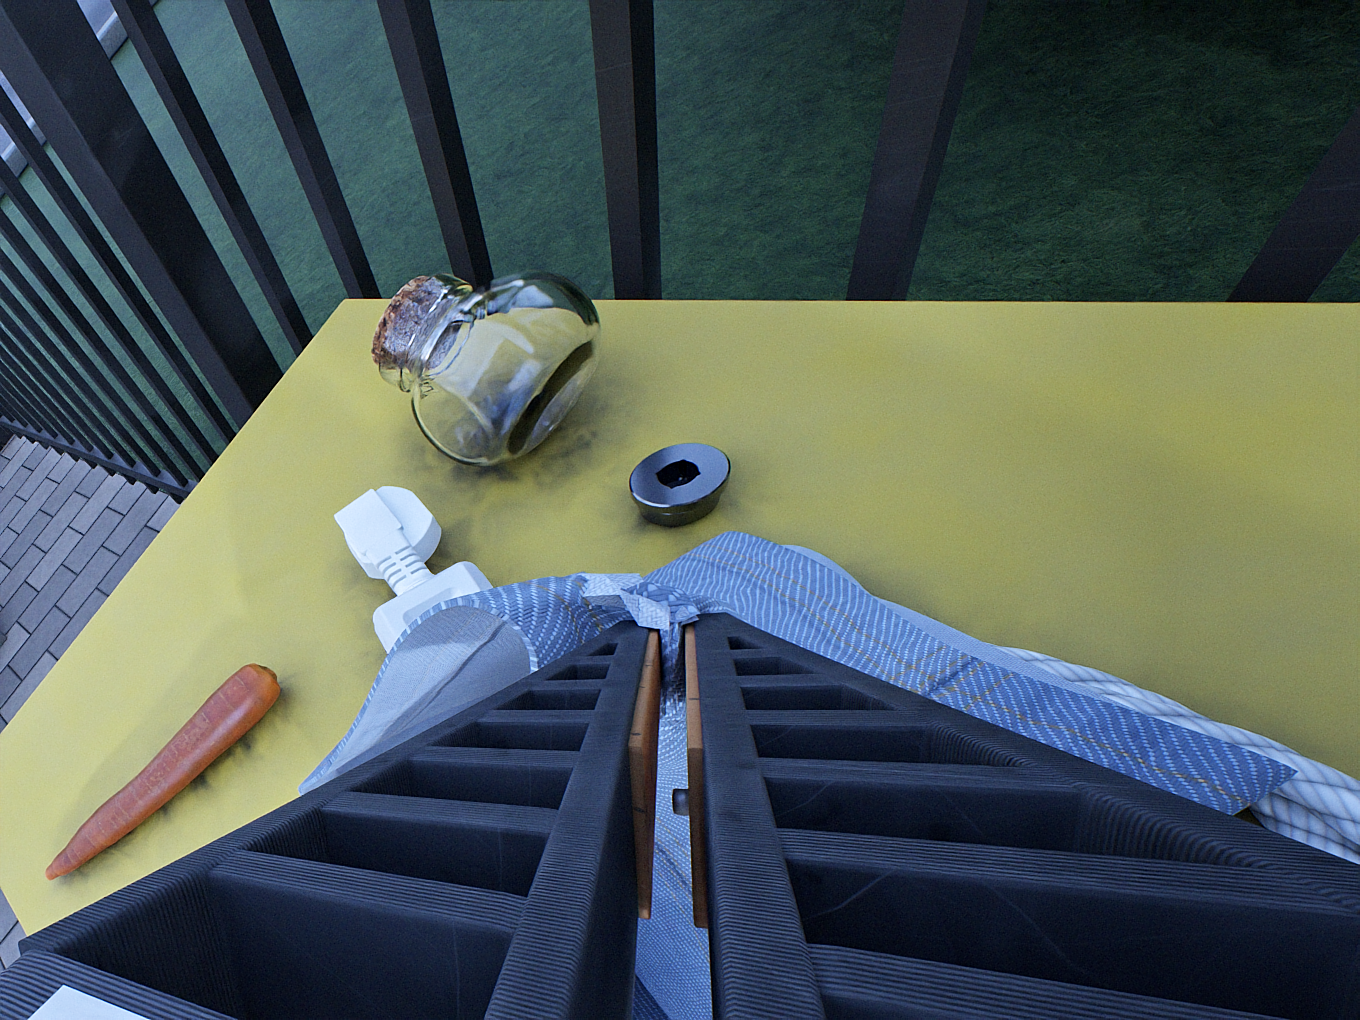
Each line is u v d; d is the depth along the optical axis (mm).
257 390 770
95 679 442
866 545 230
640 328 322
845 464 245
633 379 311
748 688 66
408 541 306
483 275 442
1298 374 189
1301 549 175
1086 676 180
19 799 431
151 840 352
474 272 436
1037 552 204
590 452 307
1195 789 152
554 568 292
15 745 459
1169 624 182
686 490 256
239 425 840
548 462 317
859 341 261
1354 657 162
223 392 790
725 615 96
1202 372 201
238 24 398
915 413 239
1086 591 194
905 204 268
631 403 306
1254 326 199
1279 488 182
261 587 391
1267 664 169
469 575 269
